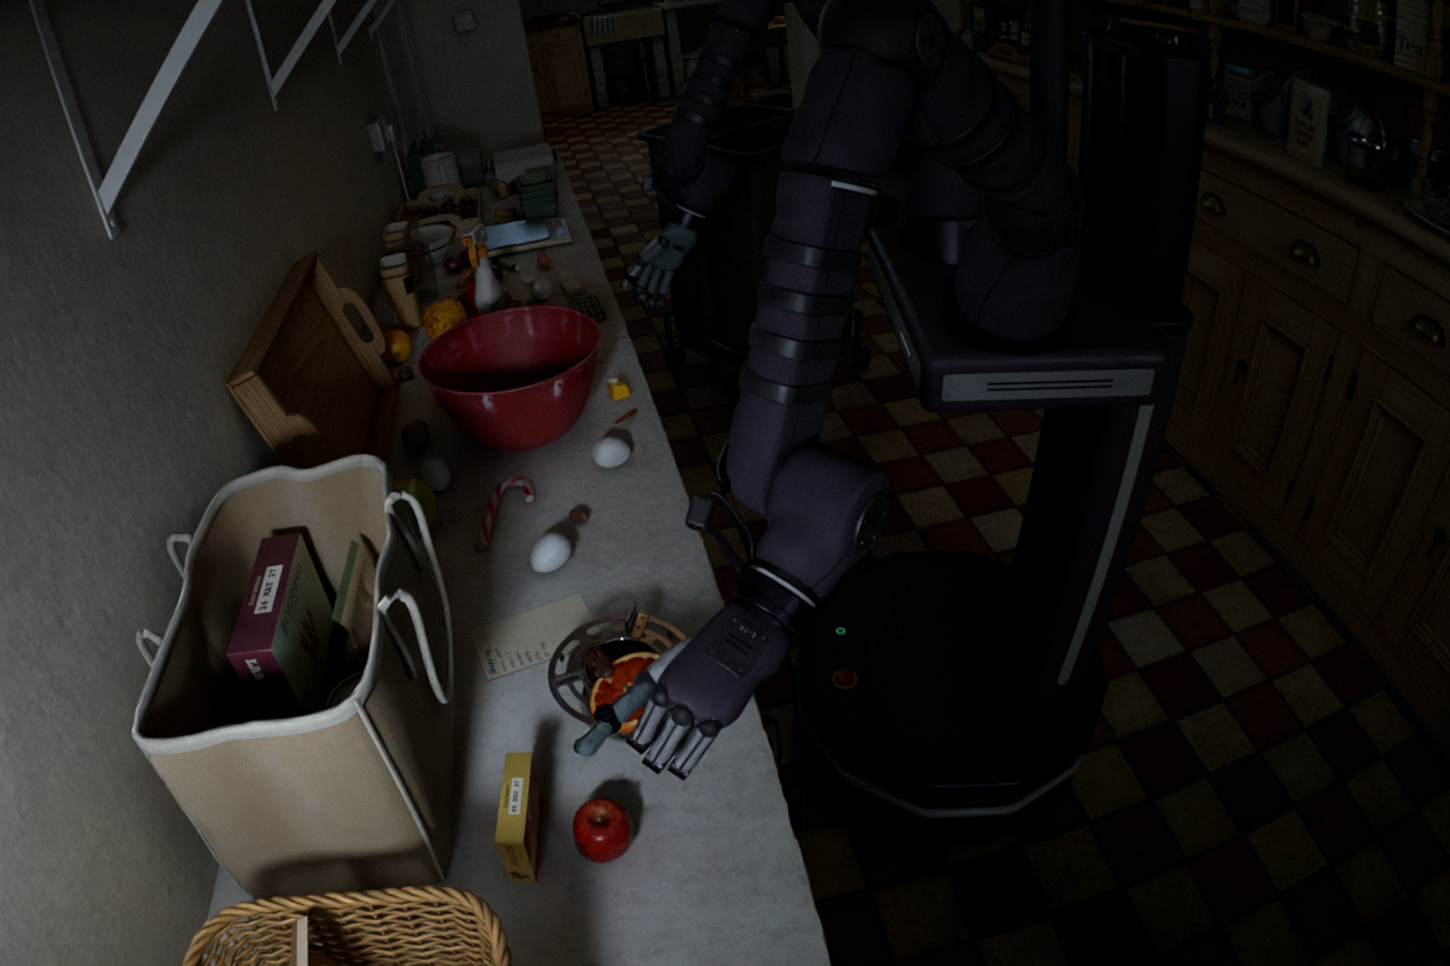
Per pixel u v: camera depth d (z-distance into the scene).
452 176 2.508
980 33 2.618
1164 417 0.891
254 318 1.150
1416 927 0.701
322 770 0.571
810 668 1.421
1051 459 1.136
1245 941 0.888
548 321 1.356
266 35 1.395
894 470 2.222
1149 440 0.912
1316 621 1.340
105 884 0.554
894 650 1.403
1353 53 1.091
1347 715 1.122
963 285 0.846
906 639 1.417
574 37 6.984
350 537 0.883
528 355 1.387
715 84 1.217
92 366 0.702
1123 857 1.126
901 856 1.290
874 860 1.300
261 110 1.314
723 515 2.226
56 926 0.482
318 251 1.554
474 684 0.893
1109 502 0.978
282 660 0.720
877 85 0.514
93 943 0.515
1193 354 1.837
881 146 0.525
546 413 1.180
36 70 0.647
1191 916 0.976
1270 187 1.393
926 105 0.570
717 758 0.745
